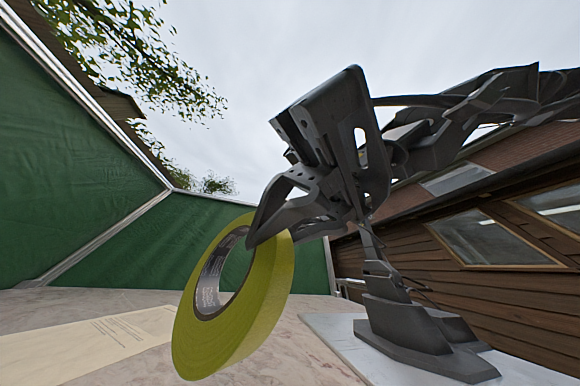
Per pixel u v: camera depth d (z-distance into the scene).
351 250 3.011
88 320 0.235
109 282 0.464
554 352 0.696
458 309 1.090
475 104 0.058
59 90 0.333
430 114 0.090
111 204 0.540
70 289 0.402
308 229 0.099
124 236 0.575
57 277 0.432
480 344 0.240
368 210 0.124
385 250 1.964
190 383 0.134
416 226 1.523
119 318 0.251
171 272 0.535
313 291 0.650
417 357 0.186
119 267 0.501
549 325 0.712
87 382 0.126
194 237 0.665
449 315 0.282
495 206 0.945
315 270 0.732
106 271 0.485
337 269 3.598
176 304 0.351
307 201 0.053
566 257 0.683
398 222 1.771
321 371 0.164
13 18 0.243
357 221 0.123
